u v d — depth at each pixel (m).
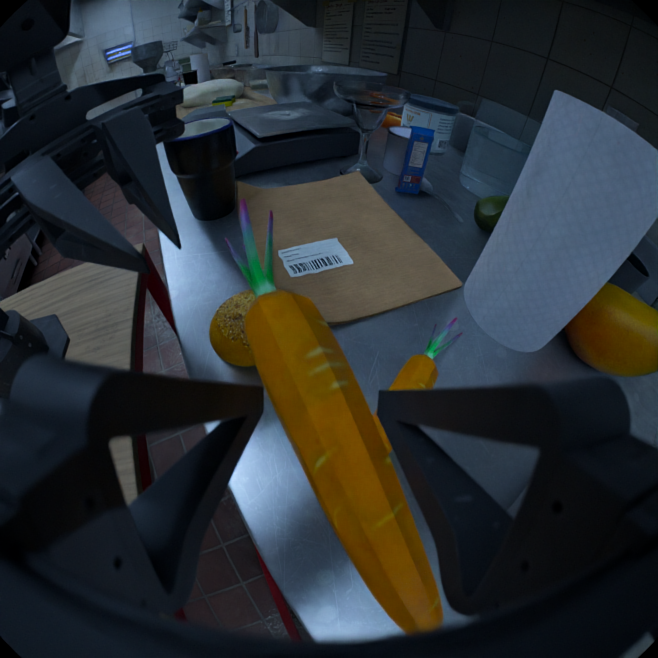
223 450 0.068
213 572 0.737
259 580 0.741
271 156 0.423
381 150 0.549
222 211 0.352
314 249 0.322
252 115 0.464
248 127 0.411
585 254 0.156
